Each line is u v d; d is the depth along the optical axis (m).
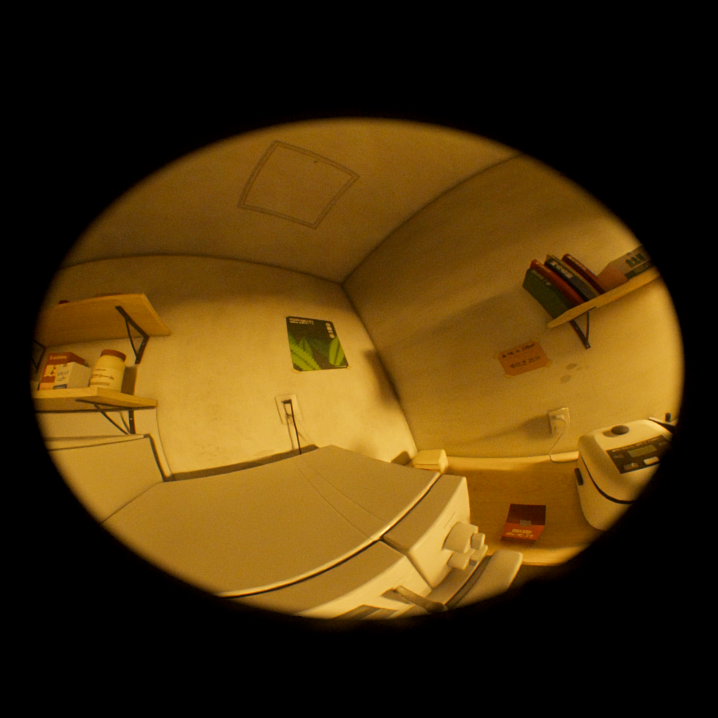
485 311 0.374
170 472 0.106
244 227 0.306
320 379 0.531
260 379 0.397
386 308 0.738
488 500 0.156
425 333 0.587
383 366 0.806
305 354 0.541
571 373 0.172
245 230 0.329
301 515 0.069
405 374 0.695
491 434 0.372
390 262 0.646
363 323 0.900
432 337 0.564
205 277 0.362
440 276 0.465
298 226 0.418
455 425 0.496
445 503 0.061
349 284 0.975
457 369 0.494
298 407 0.423
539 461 0.181
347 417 0.517
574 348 0.159
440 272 0.458
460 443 0.466
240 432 0.288
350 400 0.565
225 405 0.298
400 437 0.620
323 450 0.283
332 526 0.054
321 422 0.449
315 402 0.474
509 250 0.208
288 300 0.619
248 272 0.531
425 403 0.615
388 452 0.534
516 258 0.207
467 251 0.329
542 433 0.224
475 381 0.440
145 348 0.177
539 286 0.162
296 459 0.239
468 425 0.451
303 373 0.501
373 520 0.059
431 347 0.574
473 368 0.444
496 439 0.353
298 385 0.468
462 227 0.277
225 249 0.394
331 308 0.793
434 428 0.573
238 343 0.395
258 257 0.556
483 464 0.331
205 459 0.190
